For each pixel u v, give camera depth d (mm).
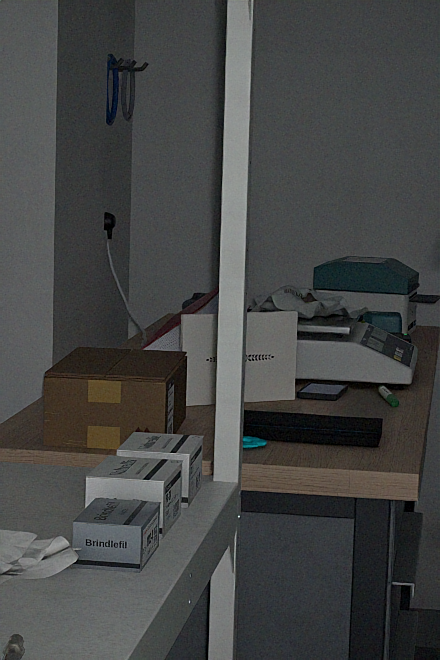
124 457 1710
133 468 1660
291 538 2384
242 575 2403
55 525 1657
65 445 2367
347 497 2311
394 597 2554
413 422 2630
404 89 3958
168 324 3174
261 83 4009
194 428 2528
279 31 3985
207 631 2423
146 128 4068
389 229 4010
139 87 4057
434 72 3942
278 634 2406
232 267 1838
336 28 3963
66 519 1682
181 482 1706
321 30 3969
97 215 3206
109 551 1499
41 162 2861
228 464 1870
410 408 2753
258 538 2391
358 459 2339
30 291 2896
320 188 4022
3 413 2935
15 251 2890
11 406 2931
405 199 3994
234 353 1851
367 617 2325
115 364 2449
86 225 3117
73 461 2330
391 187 3995
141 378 2344
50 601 1404
